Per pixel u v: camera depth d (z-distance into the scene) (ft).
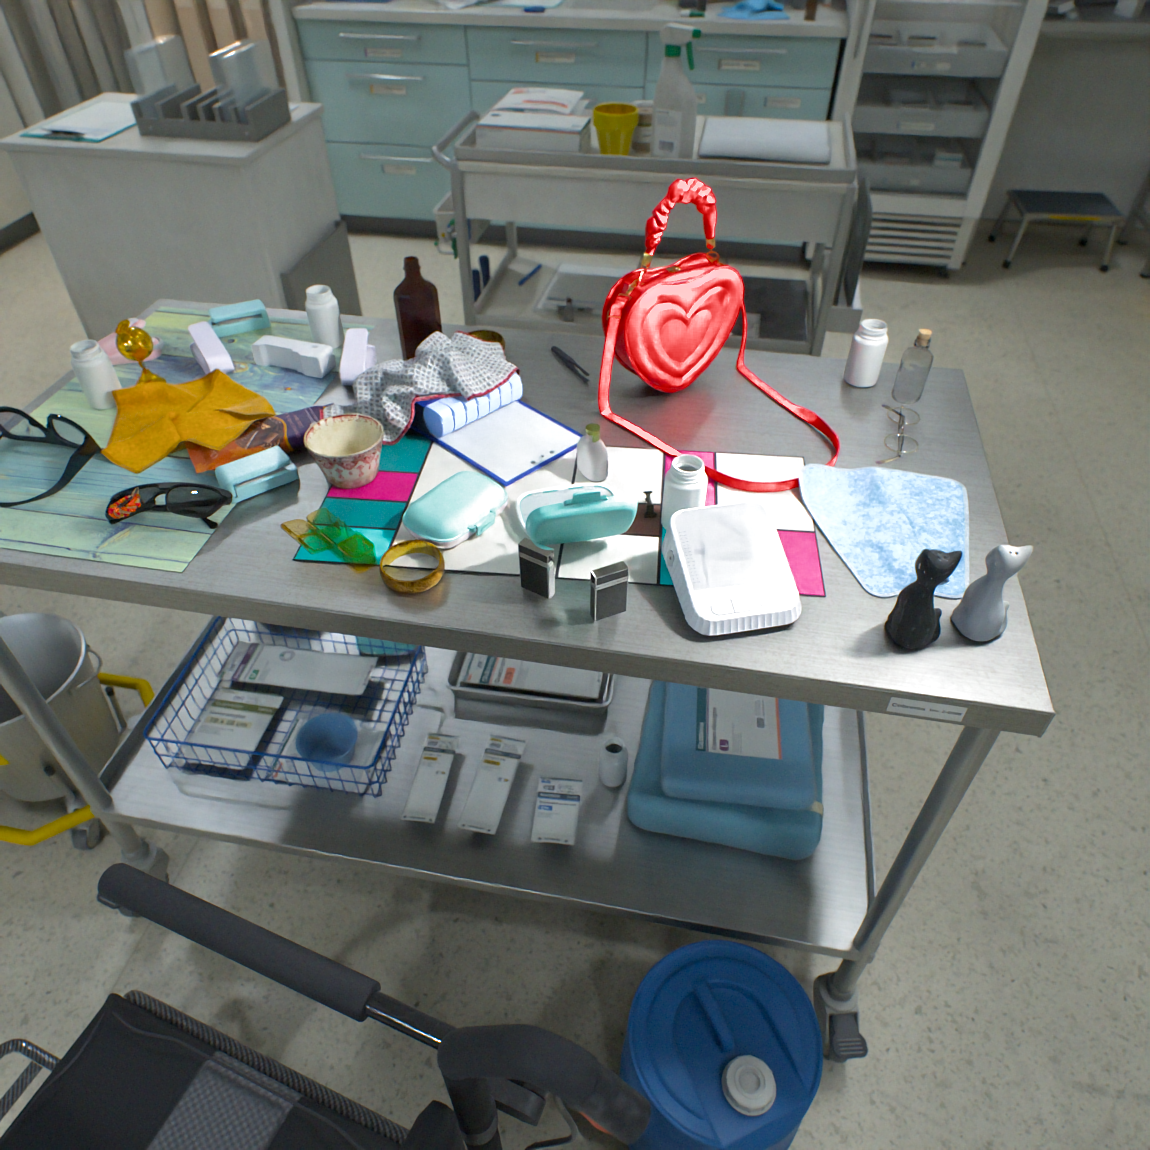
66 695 5.050
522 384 4.025
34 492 3.426
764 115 10.707
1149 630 6.866
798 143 6.261
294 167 7.311
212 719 4.974
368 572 3.073
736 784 4.186
